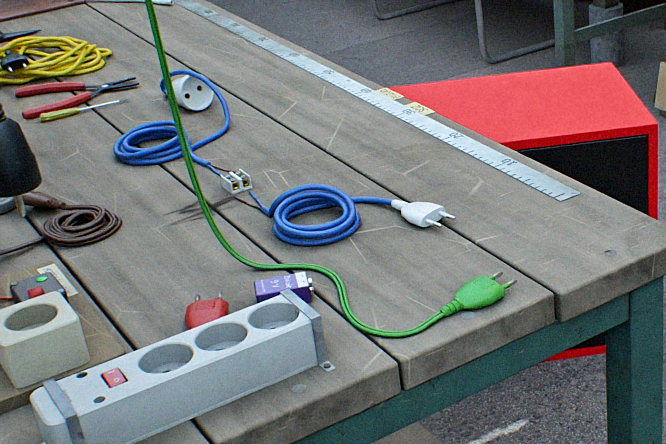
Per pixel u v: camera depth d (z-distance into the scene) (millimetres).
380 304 938
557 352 968
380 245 1032
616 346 1042
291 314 876
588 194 1097
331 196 1087
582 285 946
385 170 1181
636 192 2073
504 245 1016
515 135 2012
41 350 841
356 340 891
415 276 976
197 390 808
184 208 1132
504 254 1001
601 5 3617
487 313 914
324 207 1108
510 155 1194
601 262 976
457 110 2140
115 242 1075
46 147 1305
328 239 1039
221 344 856
